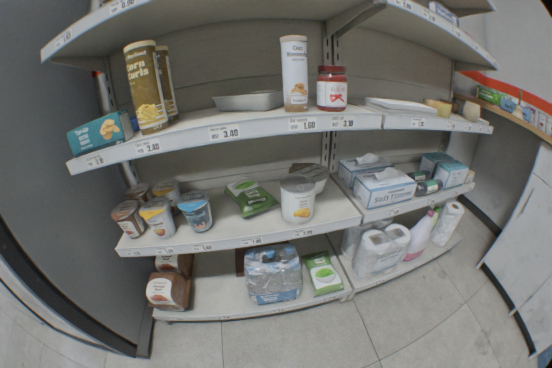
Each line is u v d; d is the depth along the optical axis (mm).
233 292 701
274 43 528
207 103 603
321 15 434
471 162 1008
